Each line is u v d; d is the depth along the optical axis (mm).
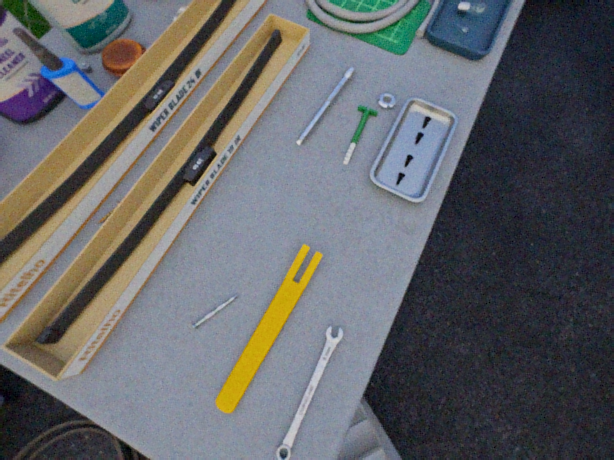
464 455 926
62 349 331
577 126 1322
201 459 303
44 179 382
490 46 457
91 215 380
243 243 375
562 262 1124
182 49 472
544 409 969
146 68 442
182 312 347
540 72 1417
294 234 379
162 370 328
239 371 322
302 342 339
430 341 1028
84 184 395
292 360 333
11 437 929
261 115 435
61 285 331
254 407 318
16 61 375
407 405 965
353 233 381
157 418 313
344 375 329
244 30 489
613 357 1023
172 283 358
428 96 452
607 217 1185
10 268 359
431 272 1105
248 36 485
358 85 456
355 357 335
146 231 368
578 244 1148
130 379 324
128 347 334
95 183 364
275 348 336
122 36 481
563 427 955
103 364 329
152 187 392
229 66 425
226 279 360
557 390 987
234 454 304
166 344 336
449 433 943
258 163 411
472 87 459
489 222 1171
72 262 332
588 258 1131
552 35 1493
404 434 940
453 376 994
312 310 350
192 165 381
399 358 1010
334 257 371
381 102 437
